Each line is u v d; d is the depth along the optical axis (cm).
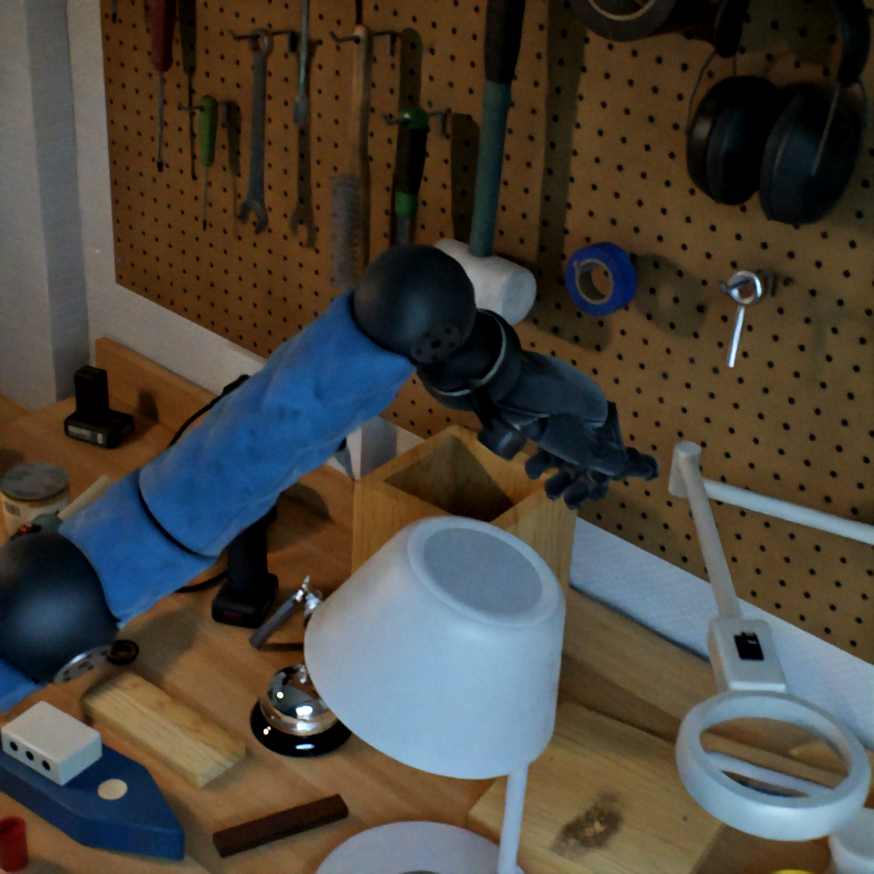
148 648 156.0
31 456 187.4
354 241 153.6
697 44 124.5
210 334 188.3
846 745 95.1
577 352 144.5
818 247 123.1
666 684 149.8
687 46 125.2
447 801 139.0
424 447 146.4
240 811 136.6
